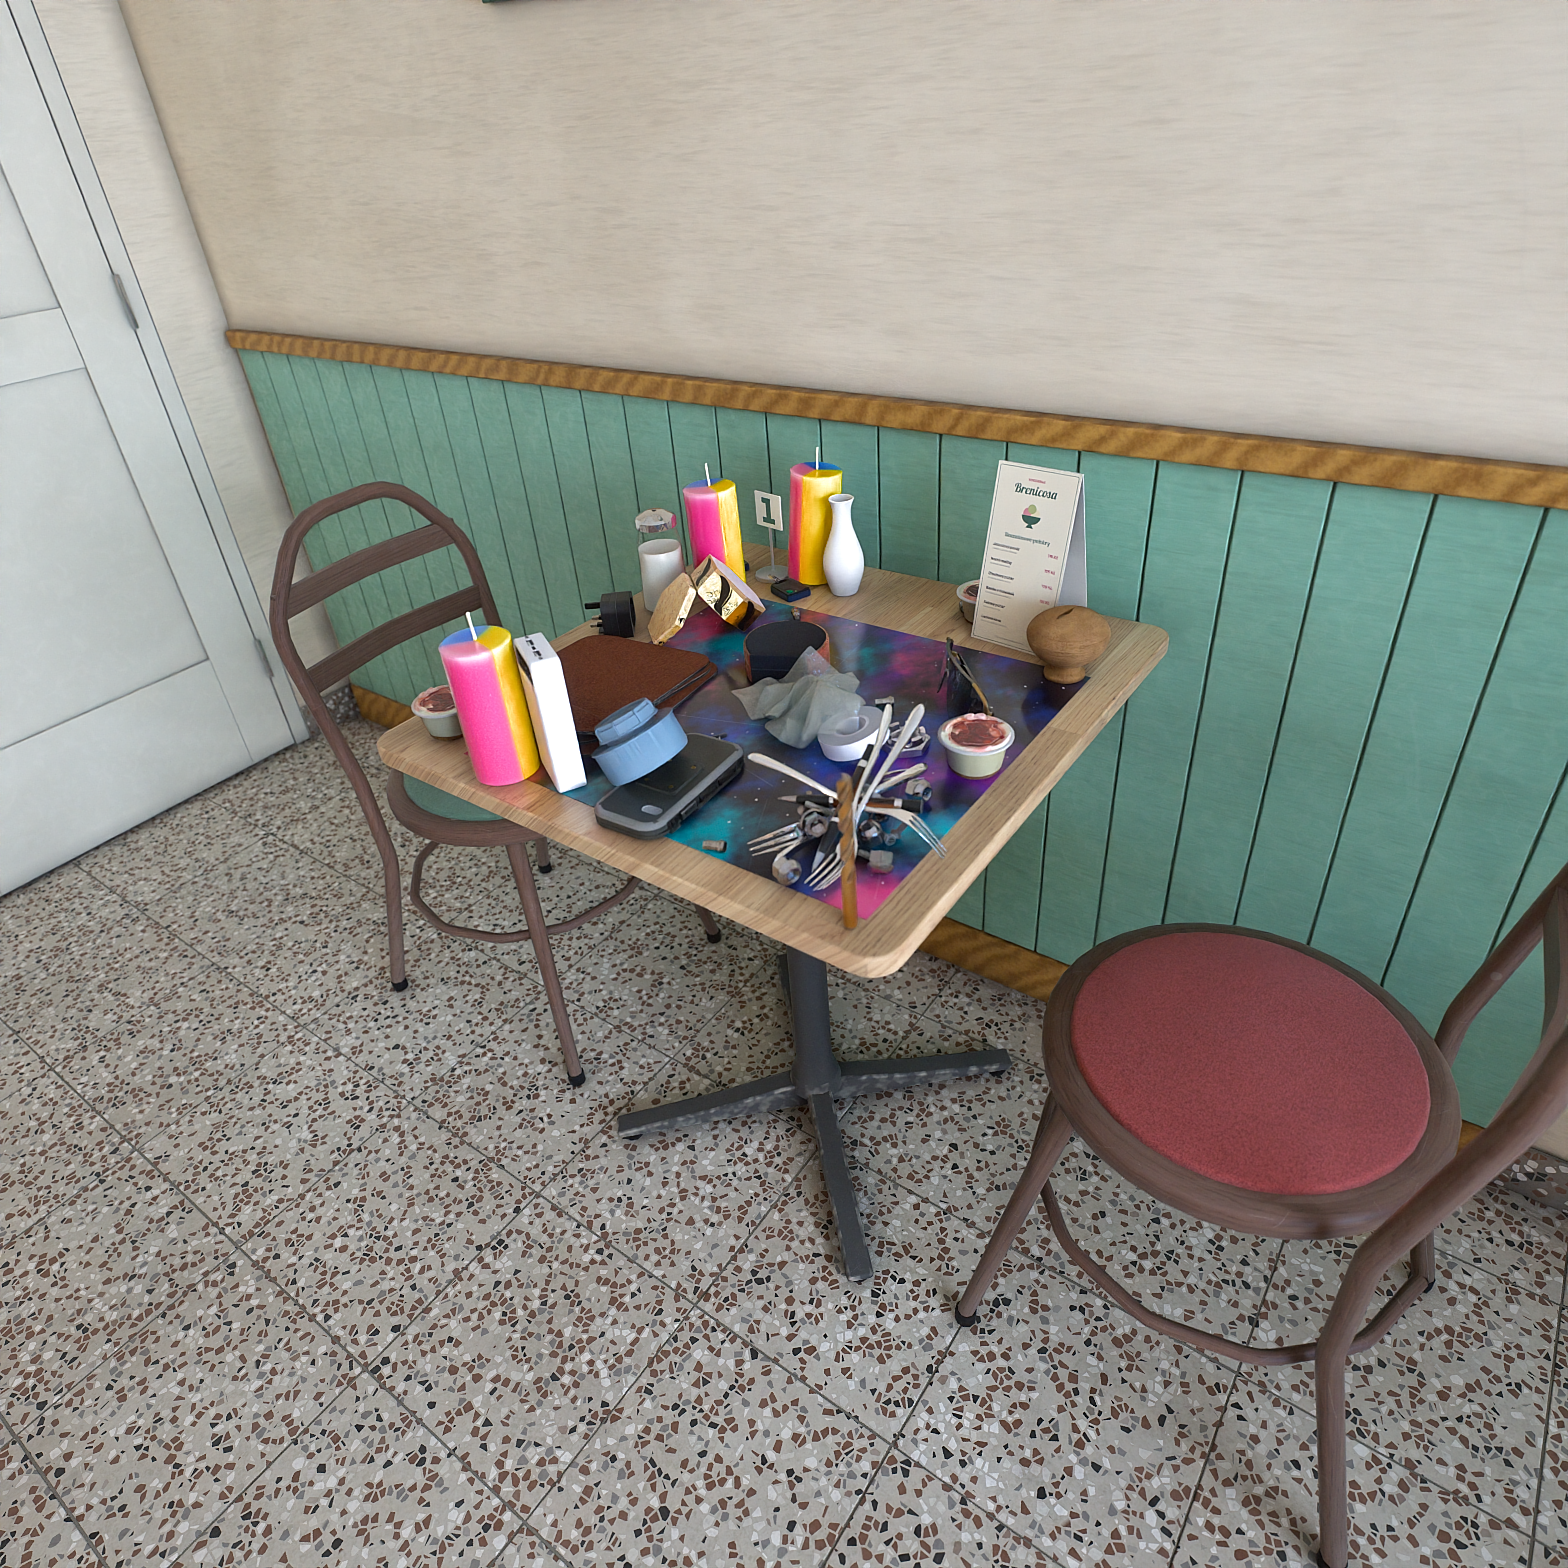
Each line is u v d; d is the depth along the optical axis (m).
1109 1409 1.224
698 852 0.959
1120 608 1.329
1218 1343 1.030
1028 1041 1.691
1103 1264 1.371
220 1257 1.472
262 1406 1.297
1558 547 1.022
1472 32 0.890
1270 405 1.124
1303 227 1.029
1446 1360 1.243
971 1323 1.313
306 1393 1.307
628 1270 1.412
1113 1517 1.134
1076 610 1.136
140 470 2.194
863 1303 1.351
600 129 1.453
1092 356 1.209
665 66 1.348
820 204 1.315
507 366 1.757
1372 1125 0.980
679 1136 1.587
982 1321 1.321
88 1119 1.696
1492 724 1.136
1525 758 1.133
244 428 2.340
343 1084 1.719
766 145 1.319
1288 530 1.163
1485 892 1.231
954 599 1.373
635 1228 1.463
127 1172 1.604
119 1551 1.175
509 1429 1.254
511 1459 1.226
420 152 1.674
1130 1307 1.067
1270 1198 0.936
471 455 1.955
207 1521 1.194
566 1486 1.198
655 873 0.945
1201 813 1.405
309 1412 1.287
